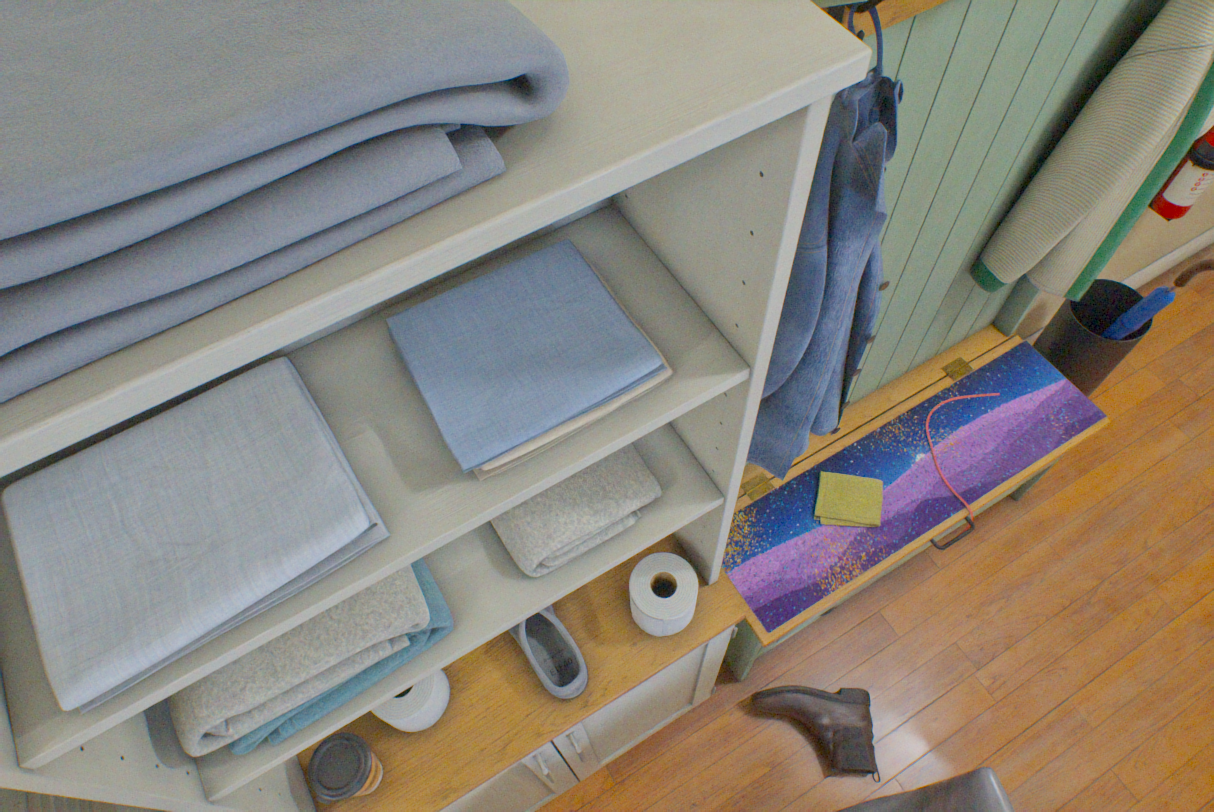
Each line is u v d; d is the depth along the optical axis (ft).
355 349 2.678
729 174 2.120
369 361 2.651
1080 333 6.573
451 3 1.296
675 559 4.207
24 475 2.481
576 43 1.625
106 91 1.172
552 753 4.606
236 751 2.893
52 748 2.066
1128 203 4.516
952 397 6.260
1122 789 6.195
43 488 2.316
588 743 5.005
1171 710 6.471
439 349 2.528
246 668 2.740
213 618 2.104
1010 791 6.217
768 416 4.219
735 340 2.587
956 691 6.608
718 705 6.624
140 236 1.176
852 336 3.900
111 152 1.083
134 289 1.195
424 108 1.280
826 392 4.094
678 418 3.509
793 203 1.941
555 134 1.488
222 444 2.419
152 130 1.114
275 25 1.244
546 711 4.155
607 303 2.596
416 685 3.929
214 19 1.267
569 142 1.476
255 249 1.249
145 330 1.255
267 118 1.124
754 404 2.787
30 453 1.232
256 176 1.206
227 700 2.680
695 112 1.504
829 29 1.616
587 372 2.453
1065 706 6.517
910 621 6.915
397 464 2.449
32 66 1.186
